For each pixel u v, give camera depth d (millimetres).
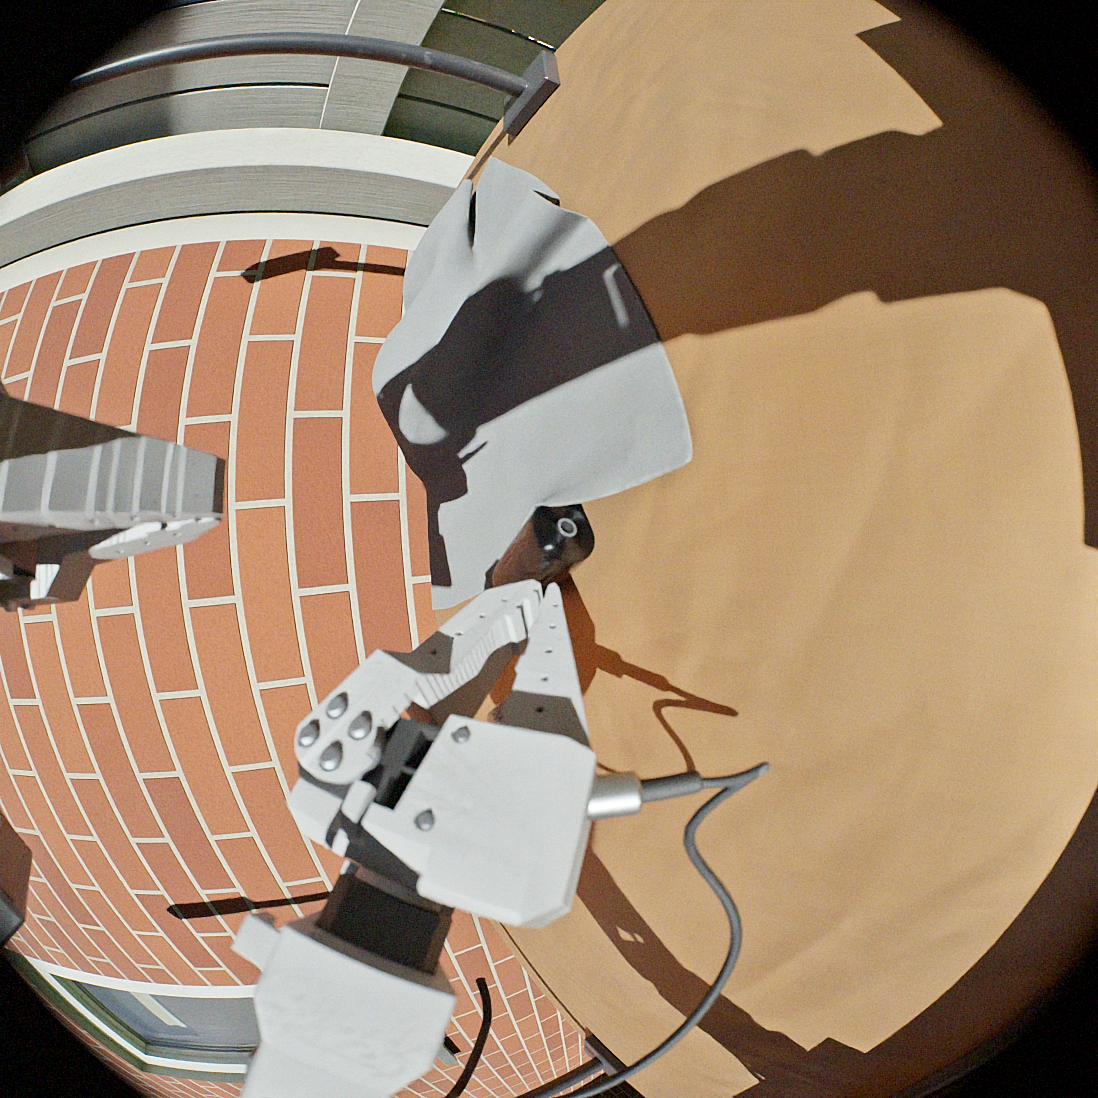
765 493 90
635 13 59
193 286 257
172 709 275
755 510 93
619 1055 152
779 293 75
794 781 83
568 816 62
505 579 162
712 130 70
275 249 308
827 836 71
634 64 79
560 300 152
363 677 86
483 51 181
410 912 50
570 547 142
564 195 140
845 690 73
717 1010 88
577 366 148
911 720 58
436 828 59
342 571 394
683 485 113
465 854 54
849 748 71
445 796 64
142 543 61
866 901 55
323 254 344
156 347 246
